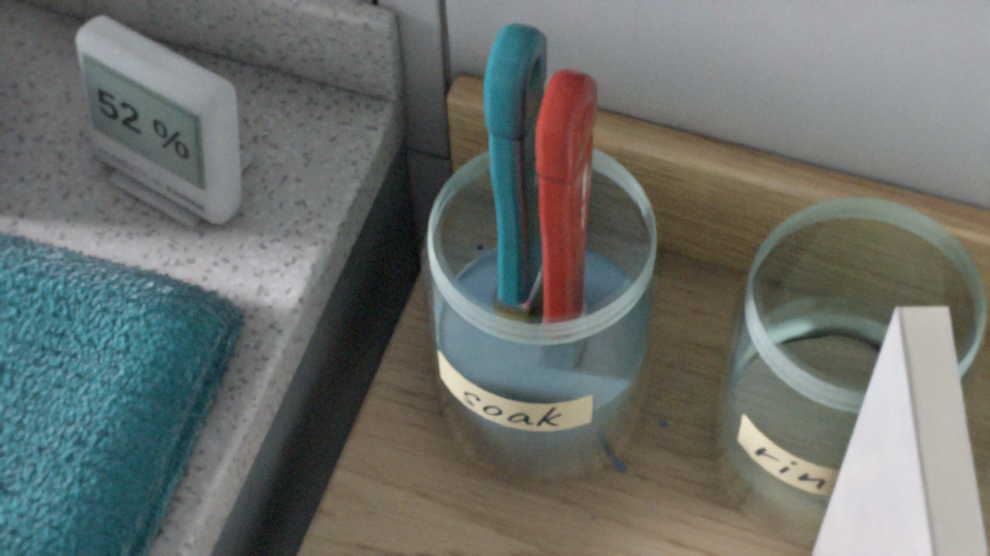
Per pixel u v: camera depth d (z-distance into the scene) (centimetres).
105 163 72.8
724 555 68.3
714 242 73.8
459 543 68.8
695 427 71.2
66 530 61.8
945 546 47.0
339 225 71.0
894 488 51.5
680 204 72.3
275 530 75.0
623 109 70.9
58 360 65.4
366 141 73.0
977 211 68.1
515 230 61.5
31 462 63.2
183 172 68.6
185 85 65.6
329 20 70.5
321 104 74.1
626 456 70.6
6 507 62.4
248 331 68.3
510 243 62.3
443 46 71.9
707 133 70.4
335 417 79.4
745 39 64.9
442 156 78.4
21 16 77.0
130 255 70.3
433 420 71.7
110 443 63.4
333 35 71.3
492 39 70.0
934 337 50.4
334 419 79.4
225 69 75.2
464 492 70.0
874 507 54.5
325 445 79.1
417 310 74.5
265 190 71.9
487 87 54.5
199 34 74.5
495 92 54.4
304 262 70.0
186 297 66.4
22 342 65.8
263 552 74.2
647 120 71.0
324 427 78.1
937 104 64.3
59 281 66.5
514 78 53.9
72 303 66.1
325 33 71.4
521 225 61.2
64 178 72.4
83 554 61.5
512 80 54.0
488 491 70.0
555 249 59.3
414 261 85.7
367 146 72.9
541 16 67.7
